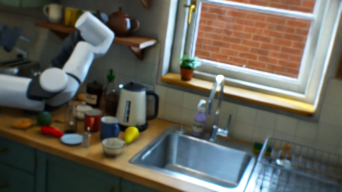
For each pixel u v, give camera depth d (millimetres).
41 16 2271
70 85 1134
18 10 2325
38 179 1783
